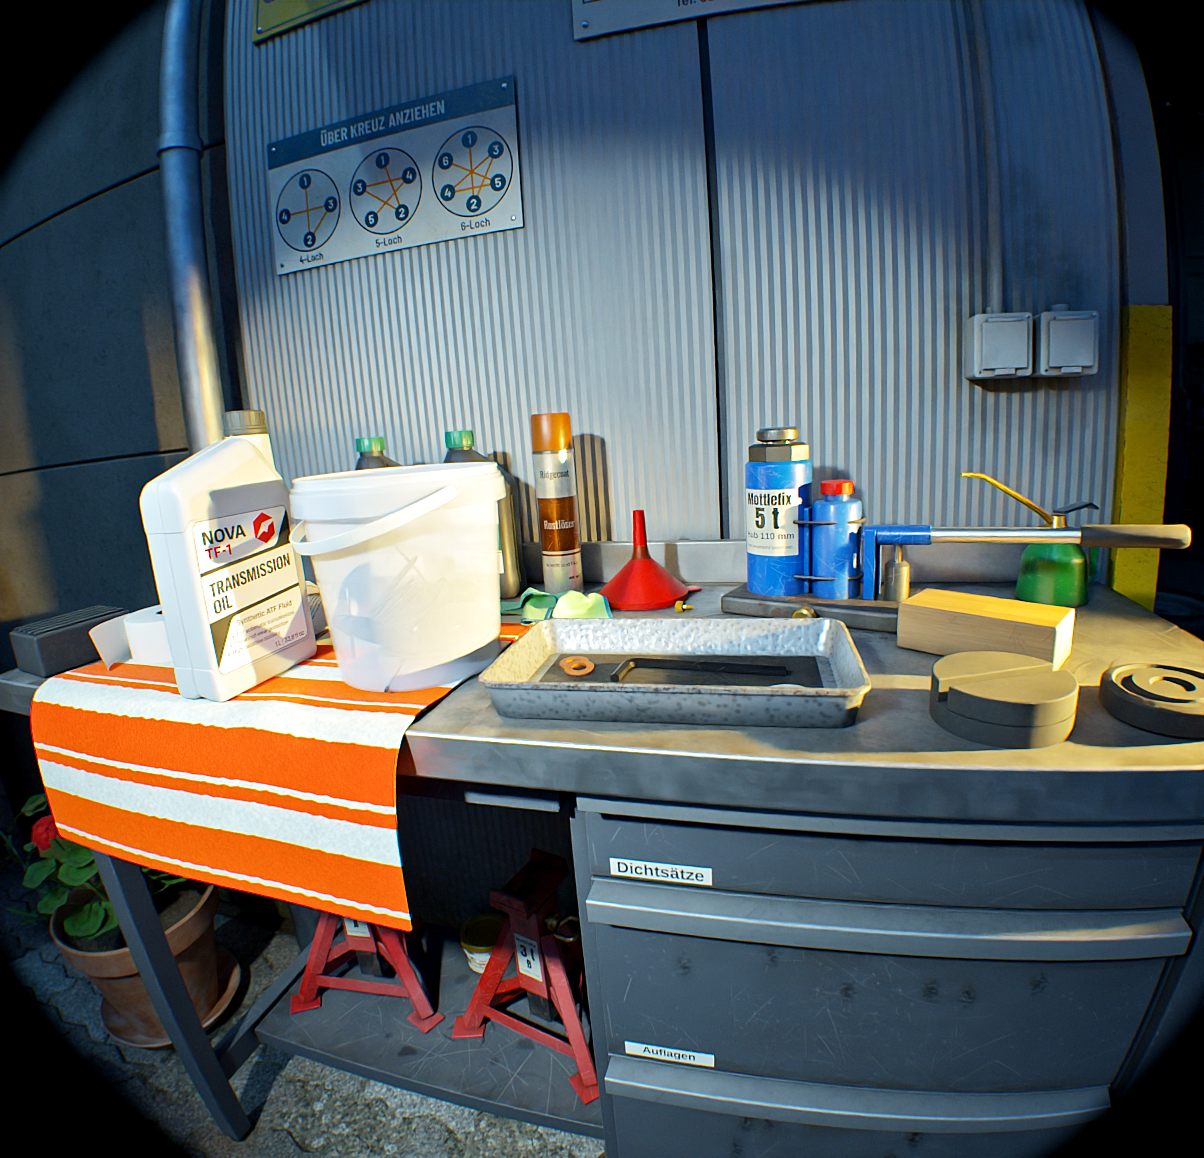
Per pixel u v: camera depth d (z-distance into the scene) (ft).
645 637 2.065
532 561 3.153
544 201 2.888
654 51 2.624
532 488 3.214
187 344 3.248
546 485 2.743
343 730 1.645
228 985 3.900
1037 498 2.639
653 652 2.051
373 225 3.103
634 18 2.586
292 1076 3.289
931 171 2.469
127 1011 3.277
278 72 3.063
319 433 3.462
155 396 3.829
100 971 3.057
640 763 1.465
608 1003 1.844
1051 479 2.607
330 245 3.185
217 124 3.318
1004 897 1.466
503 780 1.572
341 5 2.878
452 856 3.876
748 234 2.709
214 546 1.789
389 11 2.850
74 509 4.251
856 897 1.564
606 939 1.788
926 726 1.466
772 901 1.618
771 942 1.556
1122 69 2.120
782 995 1.685
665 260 2.819
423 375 3.226
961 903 1.497
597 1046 1.976
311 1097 3.161
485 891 3.876
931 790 1.307
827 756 1.371
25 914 4.225
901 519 2.805
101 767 1.866
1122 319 2.396
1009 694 1.343
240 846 1.736
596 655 2.061
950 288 2.554
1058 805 1.245
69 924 3.008
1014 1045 1.545
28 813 3.344
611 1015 1.852
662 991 1.782
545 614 2.438
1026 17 2.210
